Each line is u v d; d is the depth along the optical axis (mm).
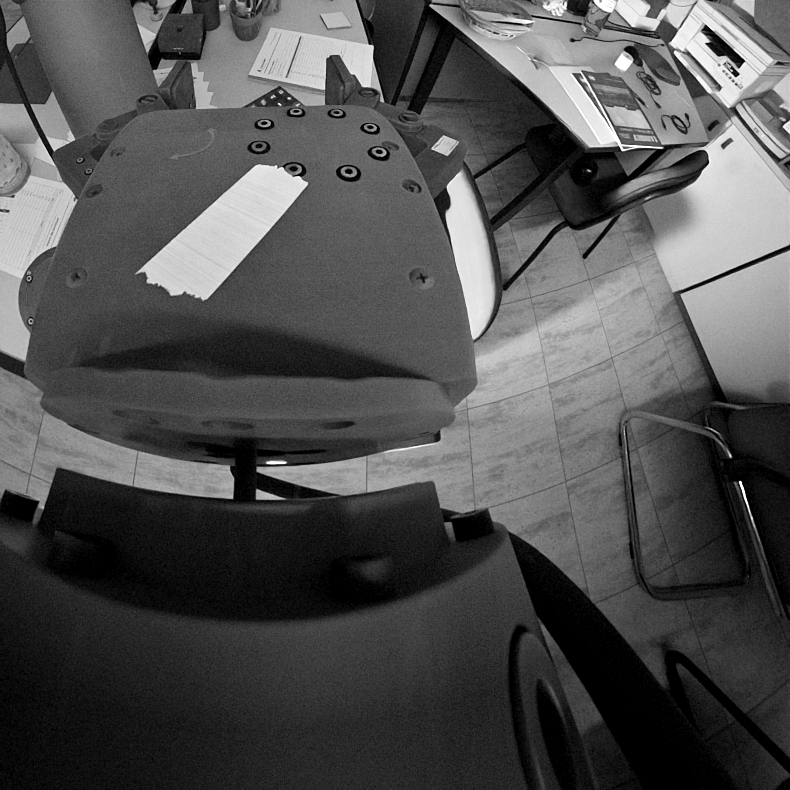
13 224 517
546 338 751
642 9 926
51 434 584
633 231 953
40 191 578
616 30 984
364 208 69
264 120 107
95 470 521
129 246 60
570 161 732
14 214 533
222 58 882
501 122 1563
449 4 1083
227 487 526
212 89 797
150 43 936
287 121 108
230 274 53
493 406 624
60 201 565
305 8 1057
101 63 237
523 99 1398
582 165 792
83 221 68
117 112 248
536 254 824
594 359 623
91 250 59
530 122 1544
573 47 896
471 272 433
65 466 510
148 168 85
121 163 89
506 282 935
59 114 735
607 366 582
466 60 1297
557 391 589
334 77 163
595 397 518
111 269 54
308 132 100
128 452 588
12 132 687
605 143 596
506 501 368
